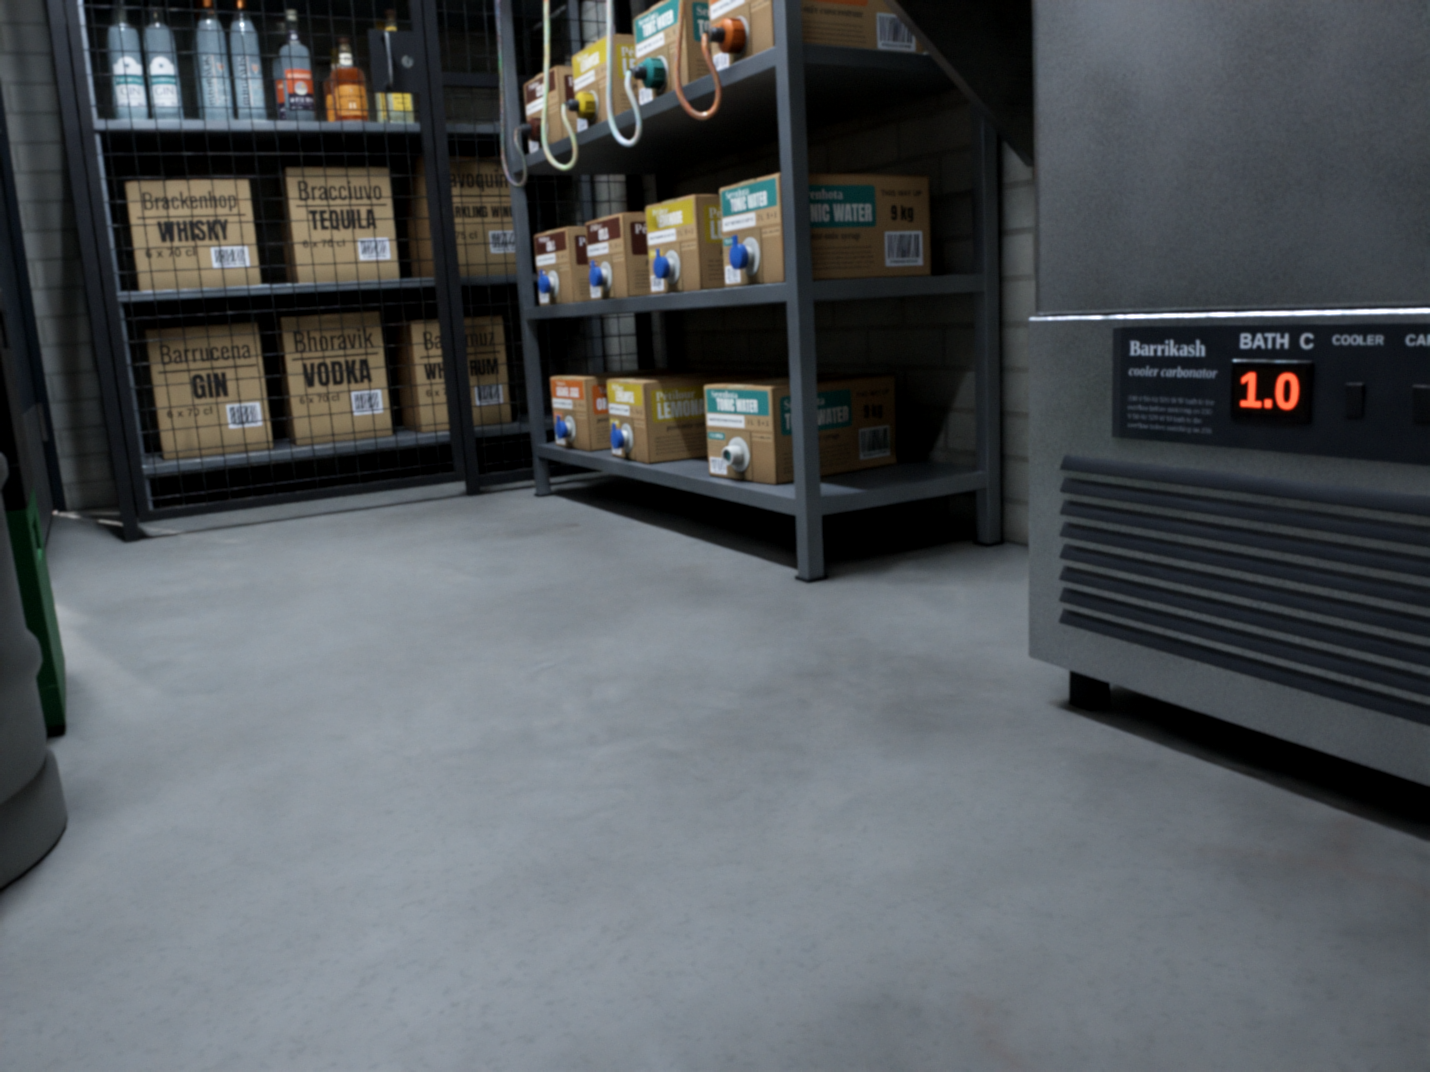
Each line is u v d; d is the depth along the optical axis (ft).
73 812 3.342
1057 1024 2.112
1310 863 2.634
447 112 10.882
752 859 2.844
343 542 7.521
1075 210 3.316
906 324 6.812
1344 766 3.151
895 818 3.023
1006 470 6.246
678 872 2.799
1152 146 3.043
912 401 6.874
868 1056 2.058
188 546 7.716
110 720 4.168
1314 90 2.615
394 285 9.557
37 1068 2.127
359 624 5.369
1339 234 2.620
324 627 5.350
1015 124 5.481
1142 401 3.192
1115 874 2.652
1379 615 2.665
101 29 9.321
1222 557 3.038
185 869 2.943
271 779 3.528
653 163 8.416
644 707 4.005
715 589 5.653
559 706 4.065
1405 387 2.525
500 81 7.958
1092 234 3.274
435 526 7.925
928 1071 2.006
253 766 3.644
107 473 9.885
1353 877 2.555
